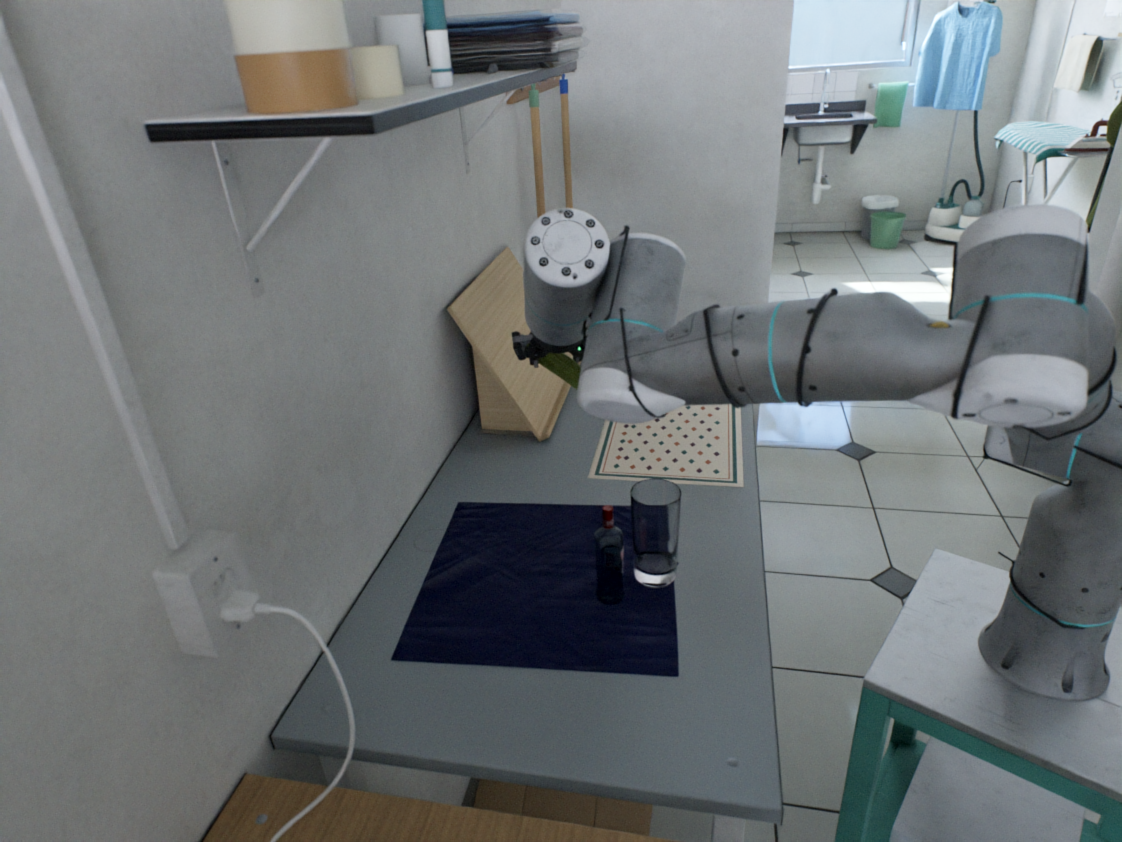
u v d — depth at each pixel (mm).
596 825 1596
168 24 696
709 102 2372
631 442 1480
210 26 752
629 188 2546
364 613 1082
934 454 2880
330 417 1019
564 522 1251
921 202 5692
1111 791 918
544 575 1131
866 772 1153
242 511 835
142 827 709
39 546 585
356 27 1047
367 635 1042
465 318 1432
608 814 1616
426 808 802
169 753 739
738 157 2430
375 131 632
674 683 932
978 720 1011
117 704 670
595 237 841
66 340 600
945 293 4477
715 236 2563
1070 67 4228
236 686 840
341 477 1058
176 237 716
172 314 715
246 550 846
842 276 4892
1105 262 2359
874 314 667
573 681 945
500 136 1752
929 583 1254
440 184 1386
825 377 695
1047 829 1235
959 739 1026
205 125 659
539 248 835
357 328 1086
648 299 839
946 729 1032
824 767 1714
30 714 585
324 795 811
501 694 933
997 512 2528
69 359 604
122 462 662
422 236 1311
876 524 2508
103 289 634
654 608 1053
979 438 2964
